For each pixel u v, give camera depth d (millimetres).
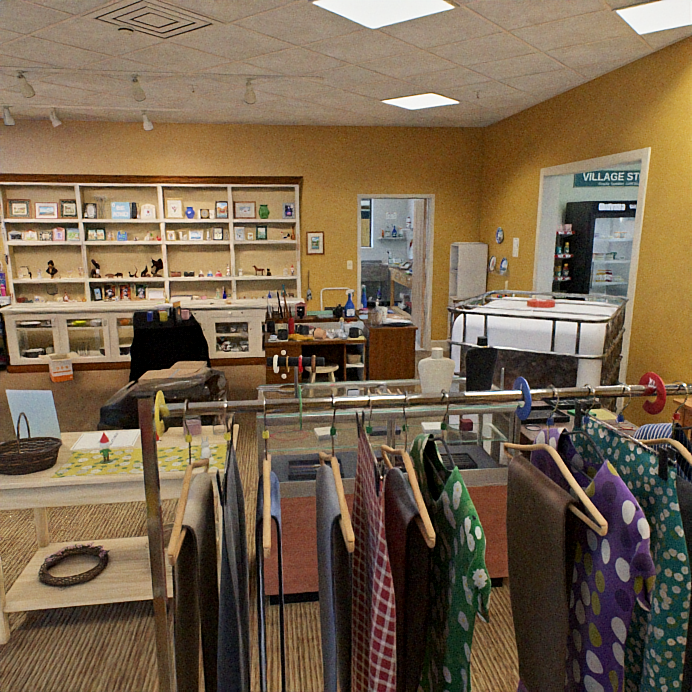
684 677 1244
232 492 1260
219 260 7462
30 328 6977
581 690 1260
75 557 2895
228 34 3749
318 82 5039
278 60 4349
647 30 3732
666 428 1398
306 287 7678
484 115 6706
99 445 2771
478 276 7531
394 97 5657
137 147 7082
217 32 3710
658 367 4270
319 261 7626
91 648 2513
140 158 7111
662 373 4229
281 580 1153
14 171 6983
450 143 7508
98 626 2645
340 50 4101
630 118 4524
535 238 6165
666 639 1123
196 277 7282
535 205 6146
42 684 2329
